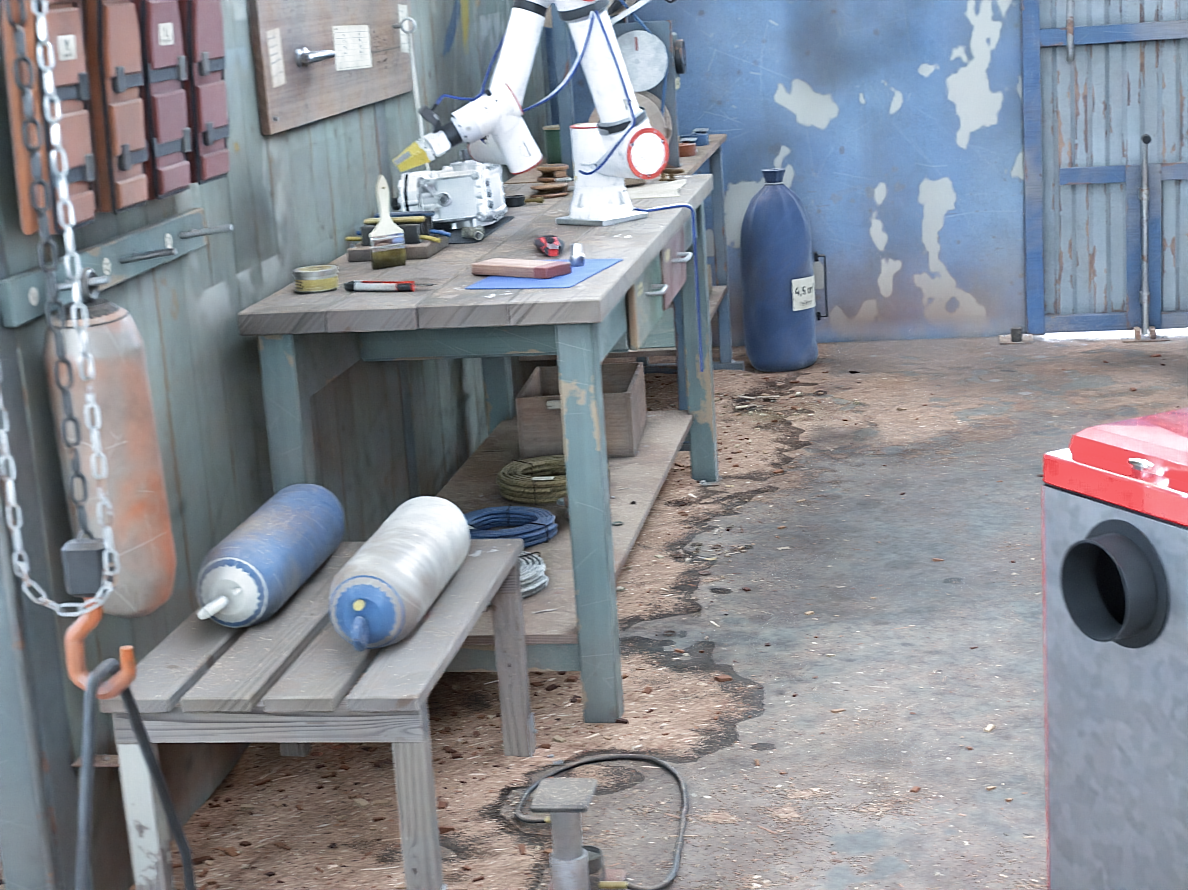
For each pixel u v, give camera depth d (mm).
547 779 3184
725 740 3874
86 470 3061
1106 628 2374
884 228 7475
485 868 3382
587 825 3539
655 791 3662
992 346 7332
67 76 2956
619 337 4180
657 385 6990
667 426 5577
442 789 3711
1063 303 7370
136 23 3209
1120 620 2474
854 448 6012
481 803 3649
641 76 5937
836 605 4612
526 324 3749
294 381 3886
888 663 4222
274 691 3067
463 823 3583
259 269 4099
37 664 3056
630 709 4021
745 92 7436
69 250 2355
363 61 4814
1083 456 2426
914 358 7220
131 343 3046
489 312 3758
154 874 3184
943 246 7457
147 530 3111
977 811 3486
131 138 3200
